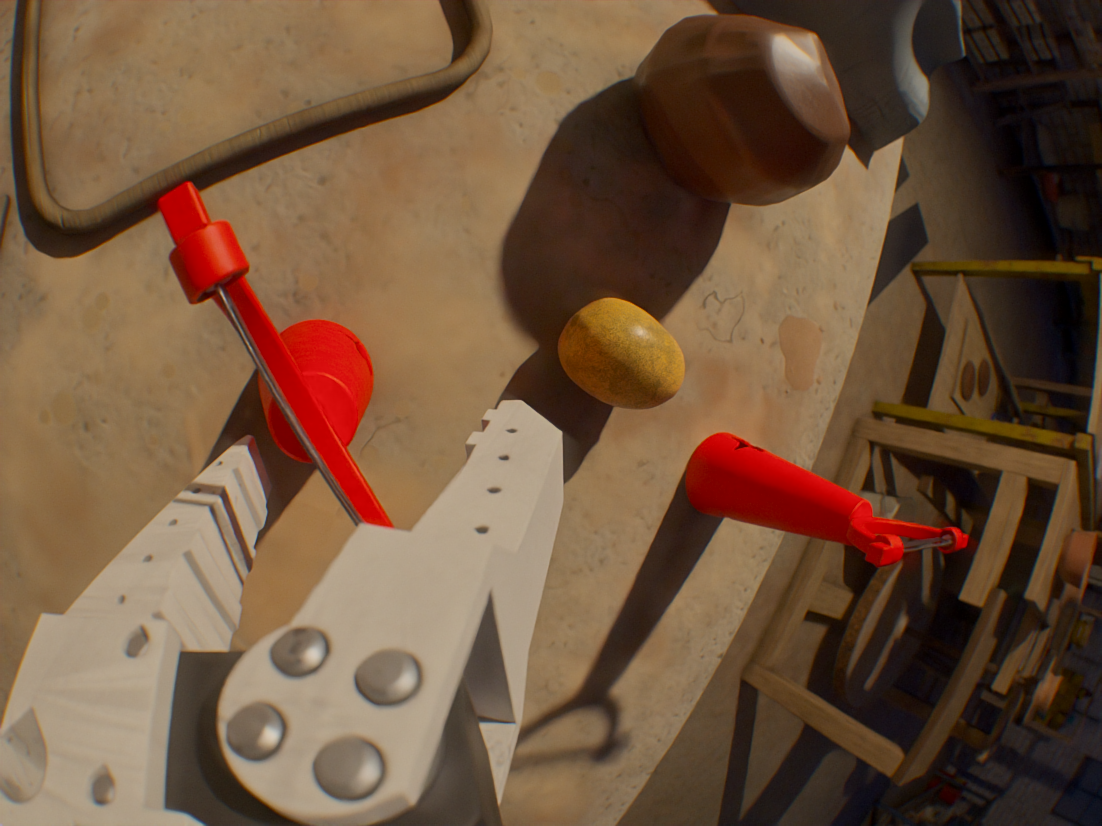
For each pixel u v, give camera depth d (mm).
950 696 938
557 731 262
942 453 1260
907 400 1727
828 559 1509
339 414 106
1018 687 1235
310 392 97
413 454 209
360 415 118
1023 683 1106
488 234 209
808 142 172
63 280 135
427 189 196
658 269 246
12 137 107
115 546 157
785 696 1352
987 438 1741
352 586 52
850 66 262
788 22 251
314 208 178
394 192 190
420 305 202
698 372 265
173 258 60
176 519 76
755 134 171
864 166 311
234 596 82
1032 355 2583
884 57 248
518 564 71
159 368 160
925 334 1745
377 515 98
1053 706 2758
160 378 161
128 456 158
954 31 231
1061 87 1462
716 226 258
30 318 129
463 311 210
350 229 186
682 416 264
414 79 176
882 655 1608
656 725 295
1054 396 3079
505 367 221
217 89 151
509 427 103
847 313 315
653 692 288
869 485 1674
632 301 242
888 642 1609
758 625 1510
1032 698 995
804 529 212
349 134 178
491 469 89
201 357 168
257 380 179
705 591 291
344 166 180
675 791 1511
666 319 252
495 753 71
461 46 189
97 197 136
